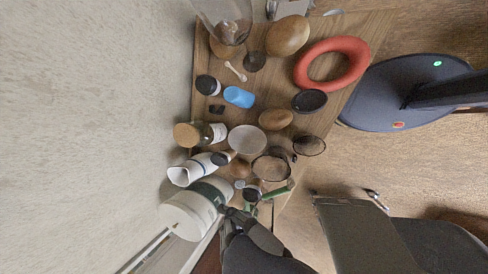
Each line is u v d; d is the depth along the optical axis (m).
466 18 0.591
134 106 0.264
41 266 0.227
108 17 0.189
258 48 0.305
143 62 0.249
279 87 0.315
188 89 0.374
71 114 0.192
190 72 0.358
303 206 1.277
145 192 0.375
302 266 0.096
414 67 0.542
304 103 0.217
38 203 0.196
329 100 0.284
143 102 0.277
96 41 0.187
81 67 0.184
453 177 0.784
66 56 0.169
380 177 0.935
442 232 0.051
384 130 0.650
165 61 0.286
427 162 0.807
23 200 0.182
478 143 0.700
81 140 0.212
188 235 0.354
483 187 0.748
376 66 0.586
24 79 0.150
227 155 0.351
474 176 0.747
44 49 0.154
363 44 0.216
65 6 0.155
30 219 0.195
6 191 0.167
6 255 0.187
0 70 0.136
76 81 0.184
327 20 0.243
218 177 0.500
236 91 0.265
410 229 0.057
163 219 0.388
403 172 0.872
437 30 0.632
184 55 0.322
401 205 0.941
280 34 0.228
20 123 0.158
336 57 0.255
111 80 0.218
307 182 1.174
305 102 0.216
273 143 0.371
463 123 0.698
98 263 0.325
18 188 0.174
